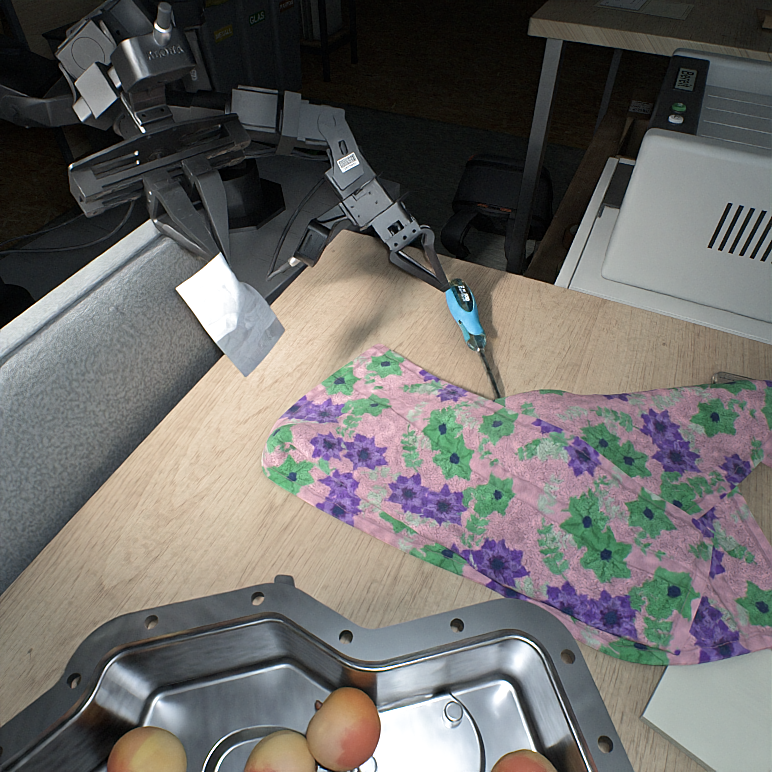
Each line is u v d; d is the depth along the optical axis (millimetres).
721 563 468
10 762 308
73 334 481
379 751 375
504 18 4092
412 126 2799
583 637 429
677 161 620
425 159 2556
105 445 542
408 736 381
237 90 538
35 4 2094
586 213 893
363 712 347
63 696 329
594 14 1031
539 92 1118
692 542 453
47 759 323
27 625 441
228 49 2522
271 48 2792
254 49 2680
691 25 991
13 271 954
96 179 426
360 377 618
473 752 376
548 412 516
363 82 3212
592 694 329
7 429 445
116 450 559
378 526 496
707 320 715
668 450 526
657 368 630
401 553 483
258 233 1024
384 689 367
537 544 460
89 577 469
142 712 385
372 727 345
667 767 374
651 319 687
